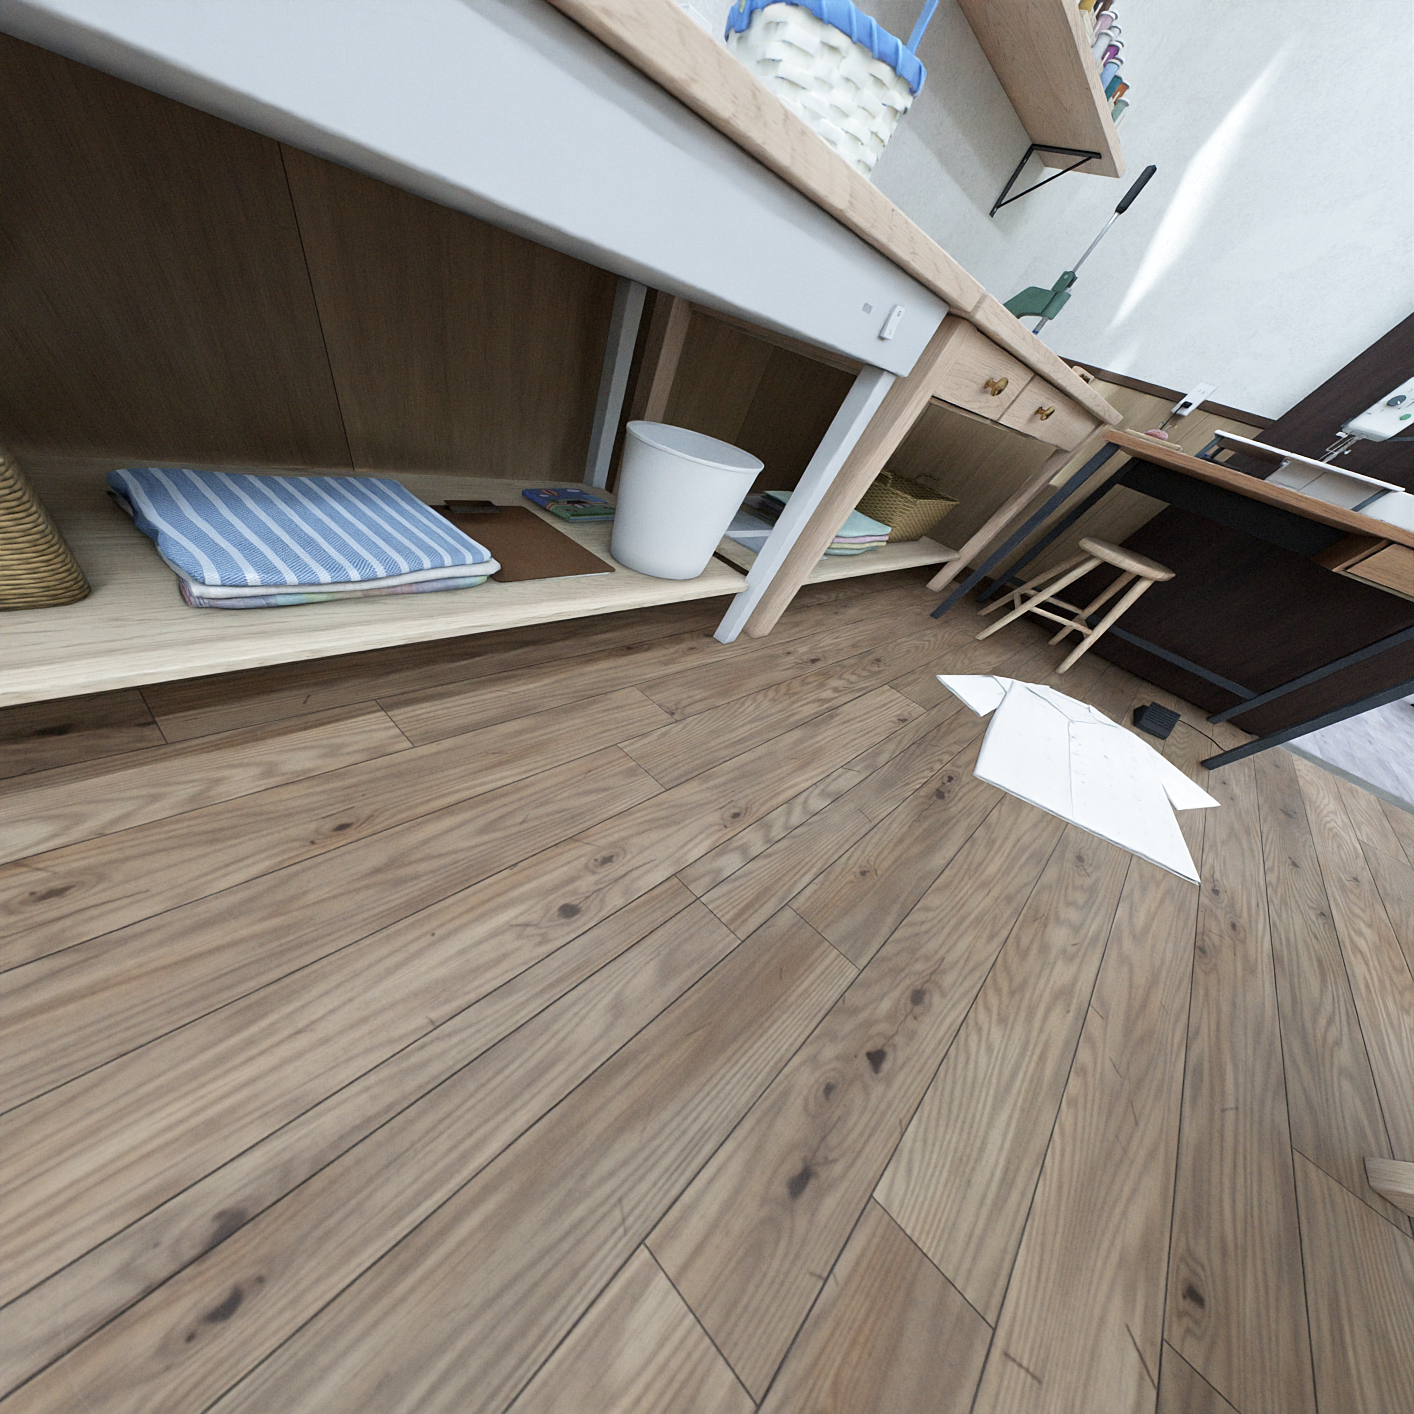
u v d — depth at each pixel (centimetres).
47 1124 34.7
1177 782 124.7
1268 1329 45.5
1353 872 117.1
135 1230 32.4
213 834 52.3
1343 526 113.8
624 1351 34.3
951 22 91.0
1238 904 94.4
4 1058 36.5
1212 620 164.8
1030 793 101.5
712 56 30.2
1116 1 105.7
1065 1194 49.2
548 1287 35.5
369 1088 40.8
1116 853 95.8
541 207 32.7
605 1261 37.2
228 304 68.2
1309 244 124.9
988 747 111.0
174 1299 30.9
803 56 43.3
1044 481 157.6
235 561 51.5
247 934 46.4
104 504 61.8
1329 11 110.5
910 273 55.4
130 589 52.2
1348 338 127.2
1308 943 91.3
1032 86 102.8
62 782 51.9
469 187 30.0
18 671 41.5
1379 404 105.6
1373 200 116.9
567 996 50.1
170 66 22.1
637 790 73.5
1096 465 126.0
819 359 87.2
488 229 77.4
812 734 97.4
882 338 61.4
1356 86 112.2
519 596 73.0
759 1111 47.2
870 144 50.0
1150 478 153.0
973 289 61.2
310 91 24.2
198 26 21.3
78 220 56.5
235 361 73.1
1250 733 171.7
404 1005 45.7
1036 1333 40.9
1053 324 161.6
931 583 195.4
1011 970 67.9
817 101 45.9
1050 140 118.6
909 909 71.0
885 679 124.8
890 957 64.1
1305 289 128.1
